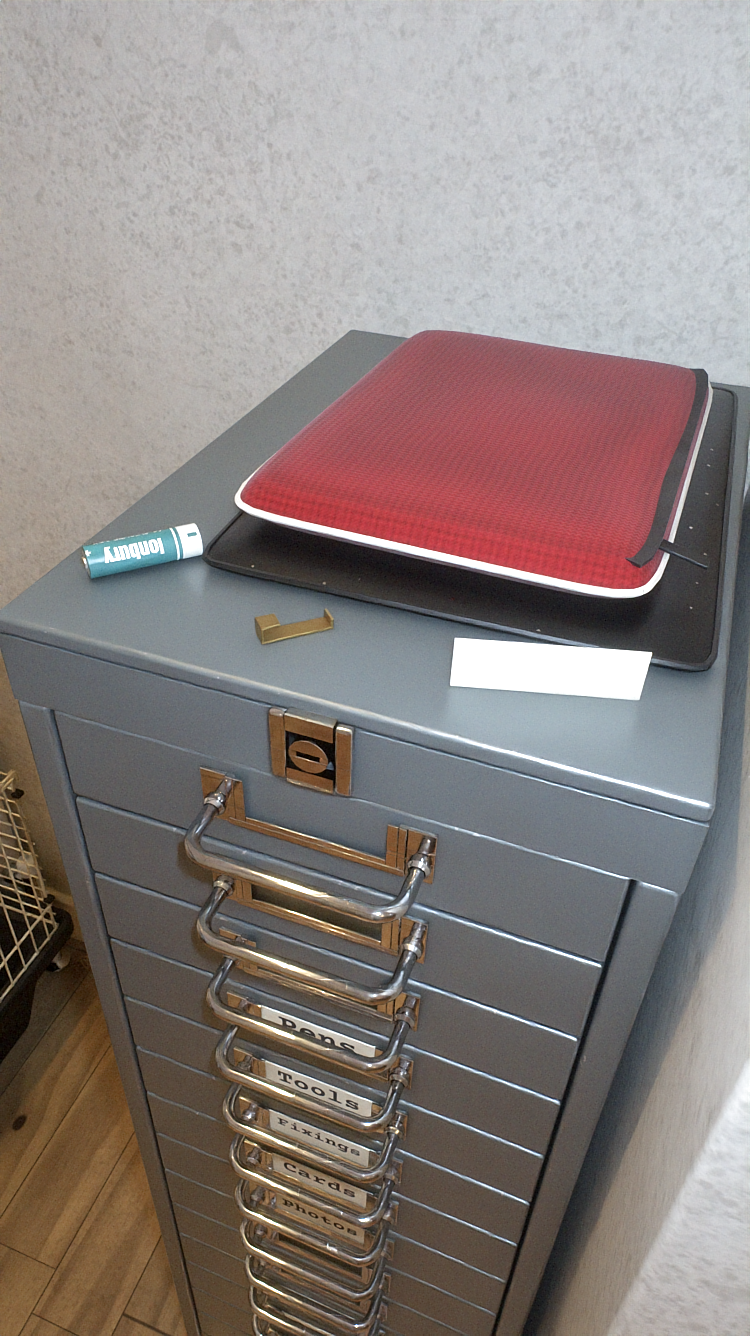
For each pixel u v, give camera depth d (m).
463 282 0.622
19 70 0.648
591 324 0.609
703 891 0.381
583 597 0.363
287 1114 0.527
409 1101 0.468
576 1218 0.583
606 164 0.554
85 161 0.668
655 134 0.537
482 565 0.354
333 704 0.322
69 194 0.688
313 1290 0.679
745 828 0.322
